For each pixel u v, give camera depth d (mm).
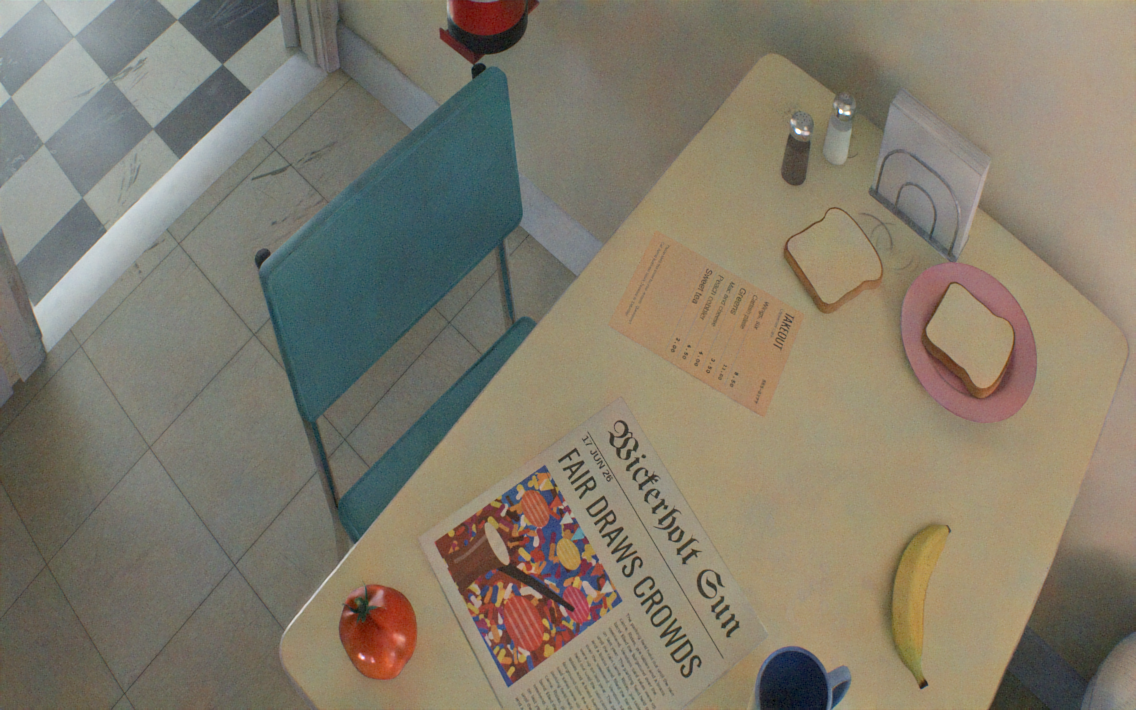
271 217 2428
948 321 1329
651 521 1214
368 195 1360
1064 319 1368
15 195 2468
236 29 2748
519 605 1162
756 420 1287
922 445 1271
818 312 1366
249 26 2753
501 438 1271
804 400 1301
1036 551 1198
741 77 1737
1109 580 1624
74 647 1902
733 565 1195
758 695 1019
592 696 1113
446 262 1513
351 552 1195
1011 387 1294
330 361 1417
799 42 1609
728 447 1268
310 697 1110
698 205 1448
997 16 1320
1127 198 1287
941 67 1433
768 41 1655
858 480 1247
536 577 1179
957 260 1413
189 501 2070
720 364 1324
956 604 1167
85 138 2560
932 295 1363
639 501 1226
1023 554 1197
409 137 1398
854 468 1255
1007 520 1219
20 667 1871
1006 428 1283
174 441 2136
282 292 1312
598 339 1340
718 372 1318
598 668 1128
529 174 2325
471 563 1186
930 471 1253
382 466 1585
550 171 2263
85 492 2070
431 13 2291
